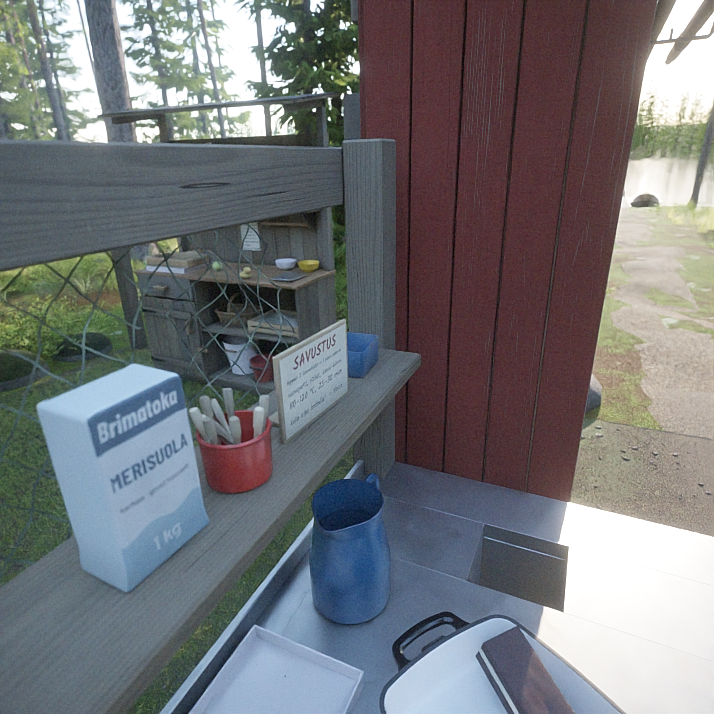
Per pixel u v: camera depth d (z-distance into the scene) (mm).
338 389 693
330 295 3225
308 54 5577
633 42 712
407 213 940
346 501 741
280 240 3300
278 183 654
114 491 368
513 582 895
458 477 1003
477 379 1000
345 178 808
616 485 2329
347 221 834
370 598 679
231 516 479
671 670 623
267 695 602
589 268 840
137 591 398
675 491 2278
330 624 695
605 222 806
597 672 623
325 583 672
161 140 3364
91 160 410
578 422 944
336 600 675
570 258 847
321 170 750
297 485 522
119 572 392
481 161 851
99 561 400
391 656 648
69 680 332
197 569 418
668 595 727
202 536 454
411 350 1040
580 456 2557
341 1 5418
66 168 392
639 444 2649
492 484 979
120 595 395
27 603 391
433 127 865
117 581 396
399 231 958
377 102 890
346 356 699
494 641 579
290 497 504
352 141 783
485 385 997
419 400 1076
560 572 846
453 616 641
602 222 807
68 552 441
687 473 2403
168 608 382
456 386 1026
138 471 384
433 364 1030
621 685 607
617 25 712
